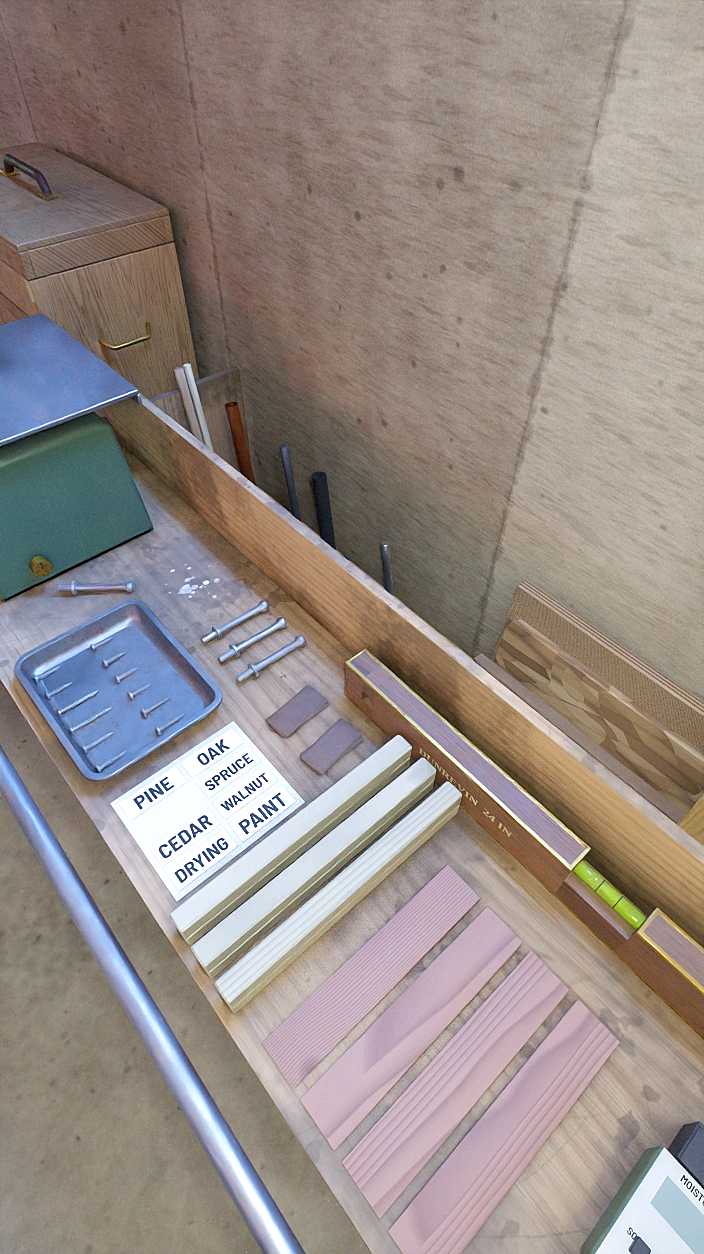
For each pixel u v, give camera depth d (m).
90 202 0.996
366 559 1.115
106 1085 1.192
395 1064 0.477
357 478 1.011
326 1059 0.482
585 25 0.481
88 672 0.703
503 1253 0.415
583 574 0.755
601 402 0.626
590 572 0.745
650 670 0.717
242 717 0.673
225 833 0.591
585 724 0.797
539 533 0.775
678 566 0.653
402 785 0.584
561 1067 0.475
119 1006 1.274
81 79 1.038
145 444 0.904
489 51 0.542
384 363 0.832
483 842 0.590
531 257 0.606
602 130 0.508
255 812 0.605
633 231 0.527
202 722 0.669
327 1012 0.499
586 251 0.564
